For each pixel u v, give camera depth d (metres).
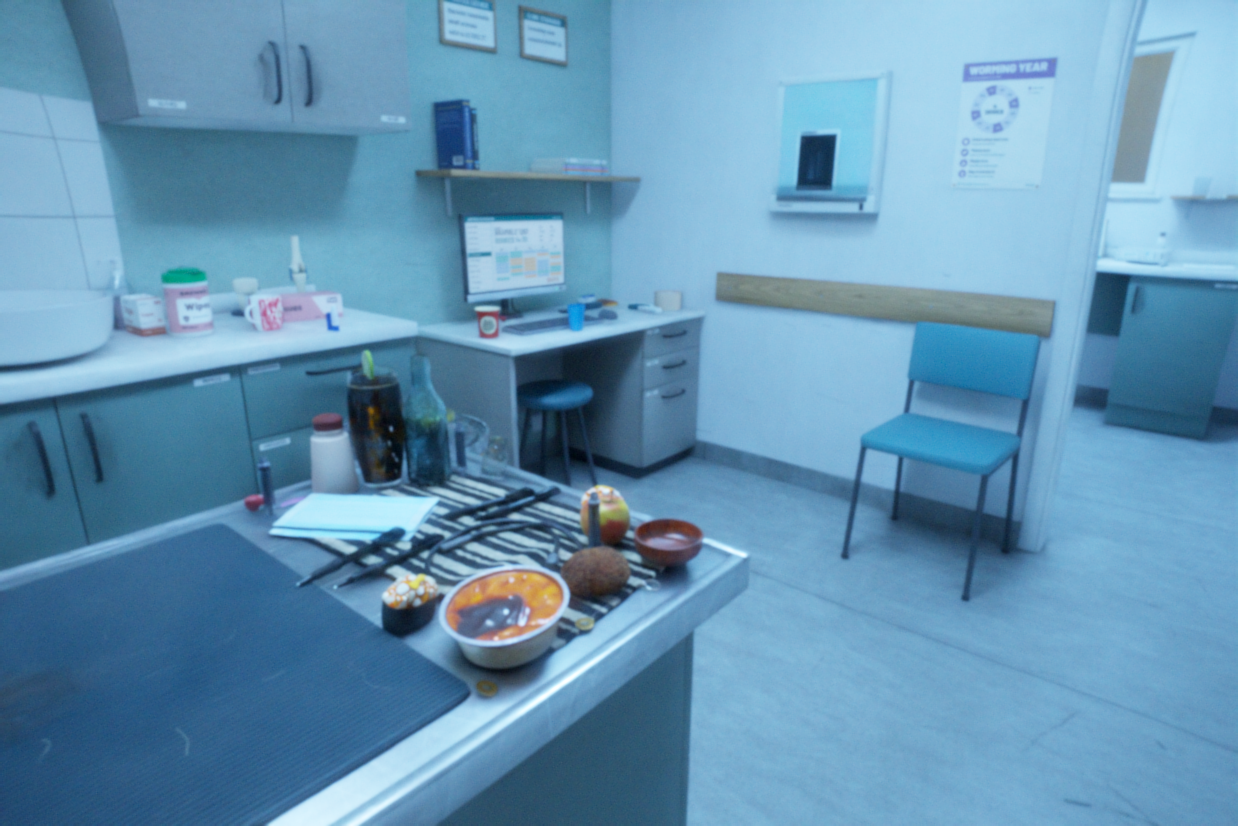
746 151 3.068
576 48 3.231
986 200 2.522
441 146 2.741
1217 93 3.931
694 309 3.376
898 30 2.578
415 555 0.829
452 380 2.765
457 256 2.956
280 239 2.404
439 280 2.912
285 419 1.934
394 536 0.851
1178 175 4.092
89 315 1.601
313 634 0.677
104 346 1.800
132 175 2.036
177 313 1.880
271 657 0.641
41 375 1.510
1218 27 3.893
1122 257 4.179
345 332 1.998
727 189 3.165
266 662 0.634
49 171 1.892
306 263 2.488
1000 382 2.496
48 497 1.546
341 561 0.793
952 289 2.662
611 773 0.759
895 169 2.697
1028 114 2.374
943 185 2.602
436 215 2.845
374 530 0.887
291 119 2.039
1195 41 3.946
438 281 2.909
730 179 3.145
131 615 0.697
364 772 0.522
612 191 3.577
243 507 0.956
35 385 1.476
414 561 0.815
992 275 2.564
